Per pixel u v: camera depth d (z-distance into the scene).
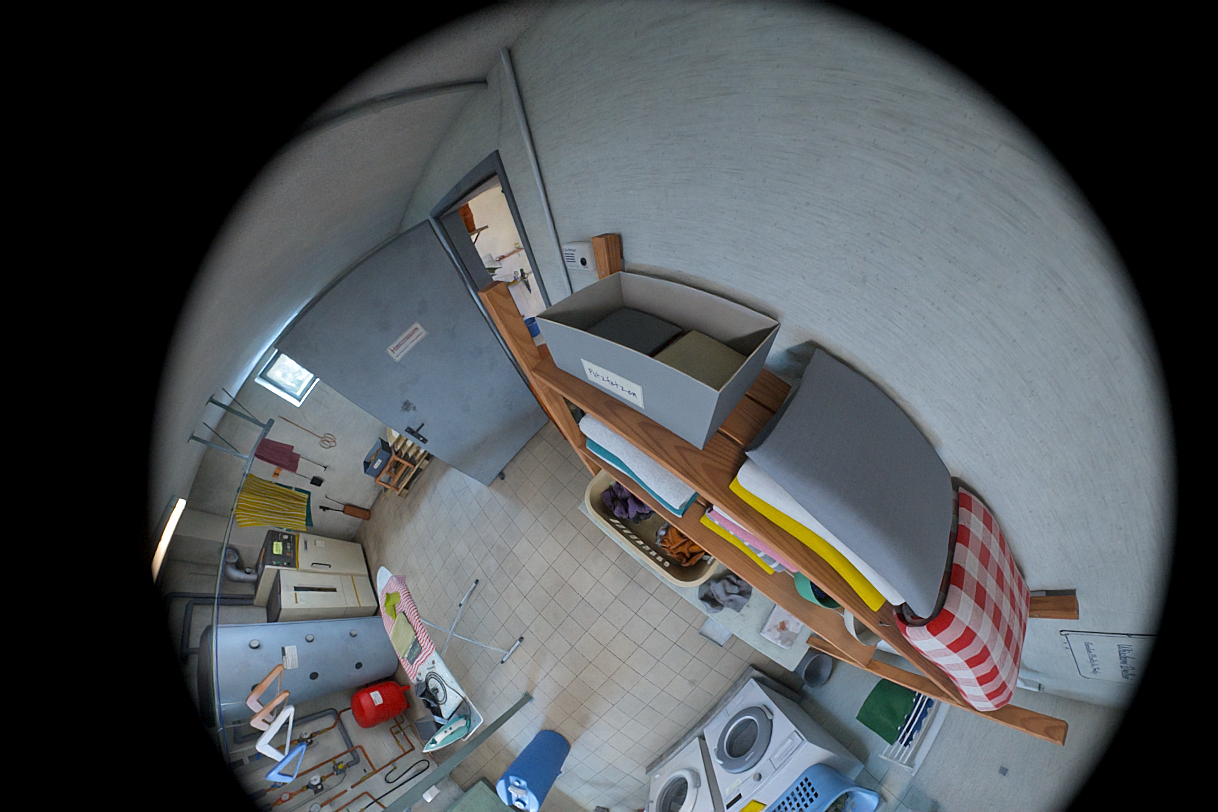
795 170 0.091
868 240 0.112
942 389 0.163
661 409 0.289
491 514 1.910
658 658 1.531
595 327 0.347
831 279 0.181
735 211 0.172
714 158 0.115
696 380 0.206
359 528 1.796
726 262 0.253
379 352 0.581
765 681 1.350
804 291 0.221
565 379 0.360
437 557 1.743
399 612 0.765
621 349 0.230
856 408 0.206
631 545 0.778
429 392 0.999
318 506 1.126
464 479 2.037
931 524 0.158
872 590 0.209
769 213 0.153
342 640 0.749
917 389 0.196
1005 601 0.107
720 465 0.303
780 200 0.131
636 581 1.739
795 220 0.144
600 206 0.239
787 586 0.549
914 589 0.138
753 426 0.325
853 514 0.163
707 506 0.626
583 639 1.574
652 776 1.023
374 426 1.585
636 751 1.211
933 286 0.097
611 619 1.636
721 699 1.375
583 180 0.193
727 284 0.288
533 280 2.275
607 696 1.406
